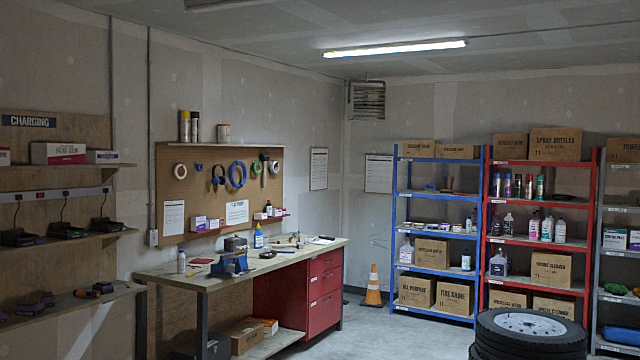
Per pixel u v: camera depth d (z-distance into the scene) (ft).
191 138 12.725
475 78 17.605
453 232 16.917
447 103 18.130
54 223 9.780
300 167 17.585
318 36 12.280
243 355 12.827
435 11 9.860
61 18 9.899
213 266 11.424
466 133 17.852
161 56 12.043
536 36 11.920
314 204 18.544
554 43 12.670
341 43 13.059
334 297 15.754
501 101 17.218
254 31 11.890
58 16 9.845
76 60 10.201
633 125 15.395
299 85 17.258
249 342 13.182
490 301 16.458
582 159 16.106
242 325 13.641
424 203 18.745
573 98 16.145
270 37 12.506
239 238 13.822
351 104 17.652
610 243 14.816
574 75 16.101
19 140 9.264
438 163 18.403
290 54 14.785
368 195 19.866
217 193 13.858
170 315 12.518
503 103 17.190
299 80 17.242
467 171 17.902
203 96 13.310
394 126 19.178
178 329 12.778
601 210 14.584
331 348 14.897
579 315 16.386
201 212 13.361
